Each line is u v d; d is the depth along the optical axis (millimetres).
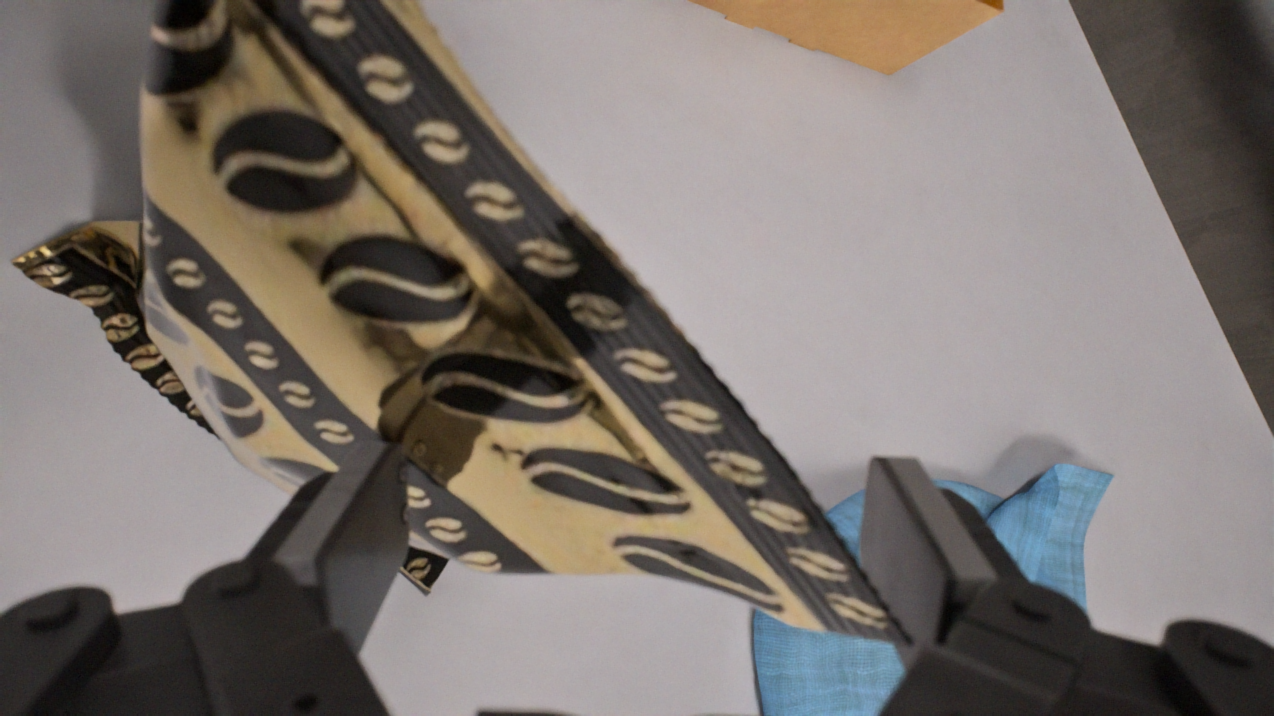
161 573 219
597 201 307
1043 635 96
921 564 117
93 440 216
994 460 401
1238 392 534
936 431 383
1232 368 535
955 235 413
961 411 395
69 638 93
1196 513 486
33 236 217
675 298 319
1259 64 560
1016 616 99
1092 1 609
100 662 96
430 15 284
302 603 99
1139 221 505
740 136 349
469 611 259
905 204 397
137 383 223
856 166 383
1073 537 417
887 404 370
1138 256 498
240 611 98
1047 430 426
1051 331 442
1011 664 92
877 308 376
